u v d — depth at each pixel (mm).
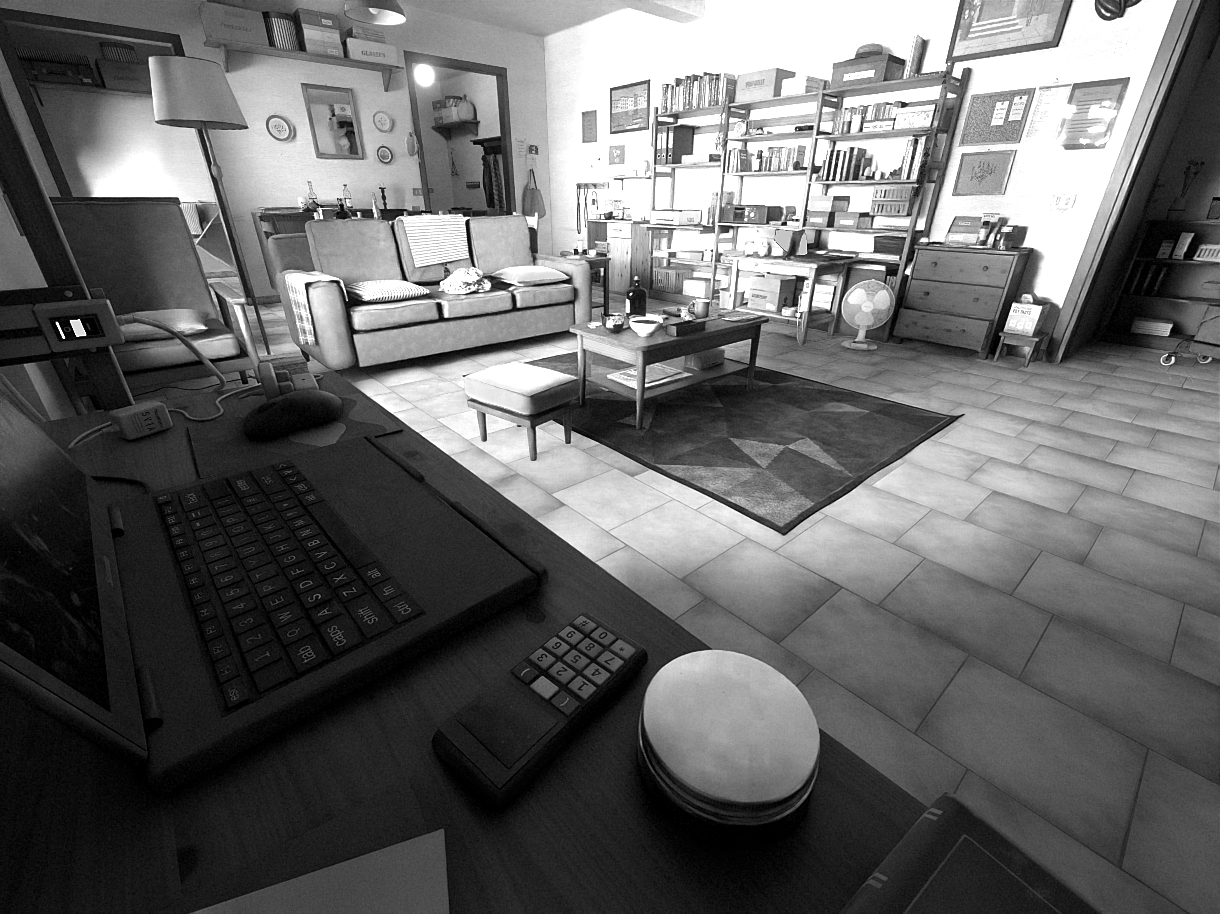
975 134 3604
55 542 303
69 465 417
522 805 252
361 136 5521
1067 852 911
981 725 1131
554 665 308
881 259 3976
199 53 4548
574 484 2071
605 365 3518
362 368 3445
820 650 1316
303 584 365
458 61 5874
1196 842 927
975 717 1148
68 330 624
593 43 5856
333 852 225
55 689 213
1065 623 1405
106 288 2489
